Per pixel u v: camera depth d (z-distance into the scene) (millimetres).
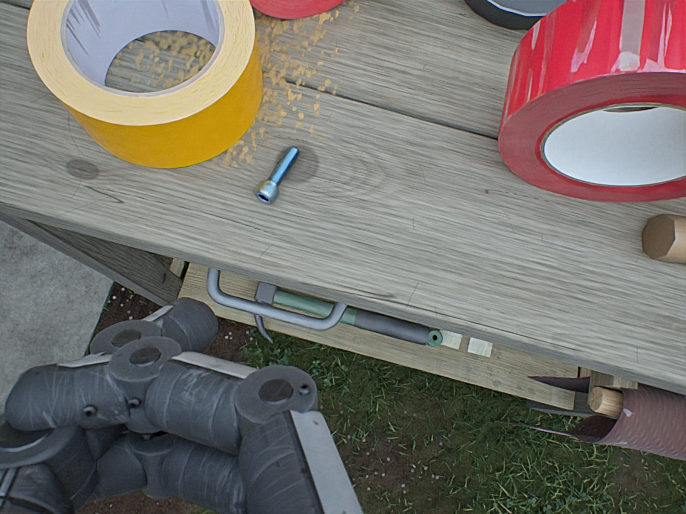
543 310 291
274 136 305
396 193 302
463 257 296
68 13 257
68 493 110
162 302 833
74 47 263
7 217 415
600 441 350
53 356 991
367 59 325
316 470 89
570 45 222
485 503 994
